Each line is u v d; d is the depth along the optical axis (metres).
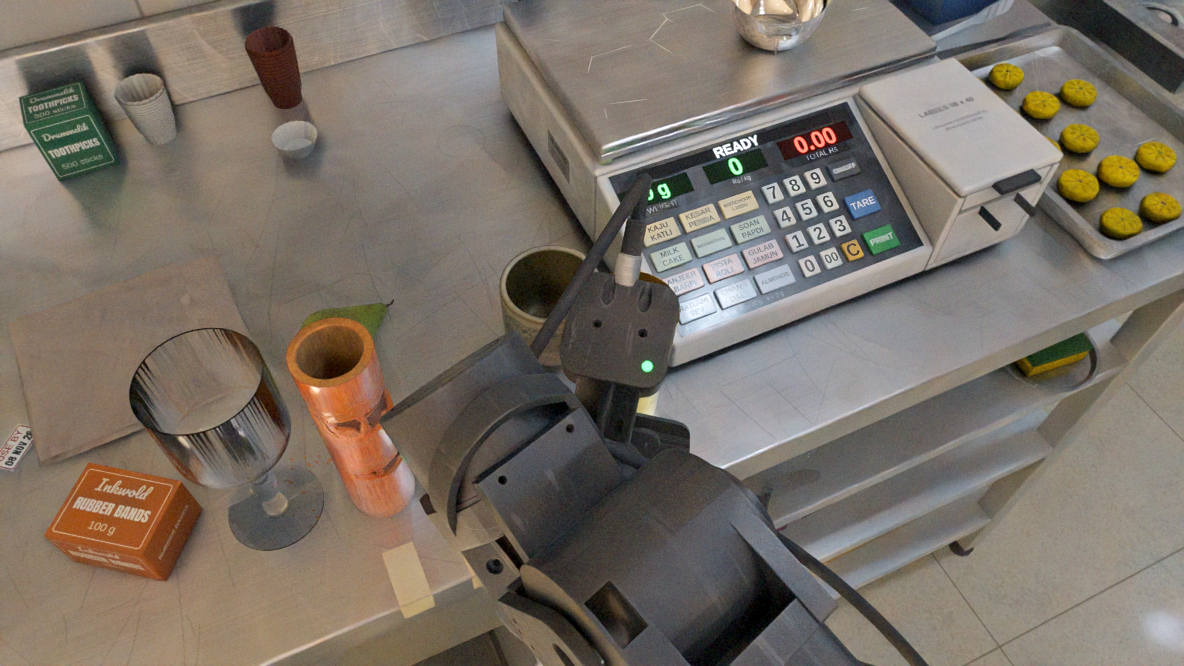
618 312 0.382
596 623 0.240
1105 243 0.823
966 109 0.803
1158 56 1.117
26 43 0.872
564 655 0.270
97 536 0.622
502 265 0.840
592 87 0.804
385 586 0.652
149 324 0.789
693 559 0.253
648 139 0.773
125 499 0.639
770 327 0.775
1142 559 1.596
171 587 0.650
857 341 0.790
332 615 0.639
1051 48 1.037
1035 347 0.820
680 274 0.744
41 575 0.655
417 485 0.701
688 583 0.250
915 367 0.773
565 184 0.853
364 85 0.998
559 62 0.826
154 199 0.888
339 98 0.984
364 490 0.644
